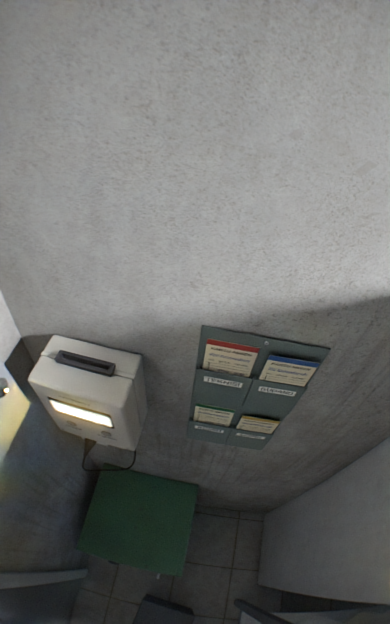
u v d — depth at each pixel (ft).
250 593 3.785
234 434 2.276
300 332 1.486
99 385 1.603
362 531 1.984
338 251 1.147
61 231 1.289
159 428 2.569
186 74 0.797
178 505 3.501
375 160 0.878
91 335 1.783
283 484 3.316
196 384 1.842
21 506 2.026
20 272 1.514
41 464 2.405
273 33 0.669
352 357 1.555
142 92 0.851
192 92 0.836
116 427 1.751
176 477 3.692
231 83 0.800
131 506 3.407
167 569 2.850
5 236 1.354
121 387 1.615
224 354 1.648
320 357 1.558
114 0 0.630
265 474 3.091
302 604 3.602
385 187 0.932
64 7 0.639
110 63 0.785
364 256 1.138
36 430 2.297
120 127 0.943
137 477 3.717
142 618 2.851
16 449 1.985
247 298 1.392
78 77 0.821
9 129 0.965
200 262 1.297
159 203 1.134
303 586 2.483
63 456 2.895
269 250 1.202
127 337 1.732
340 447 2.376
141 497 3.518
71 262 1.408
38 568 2.225
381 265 1.149
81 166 1.061
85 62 0.783
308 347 1.518
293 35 0.663
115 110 0.901
